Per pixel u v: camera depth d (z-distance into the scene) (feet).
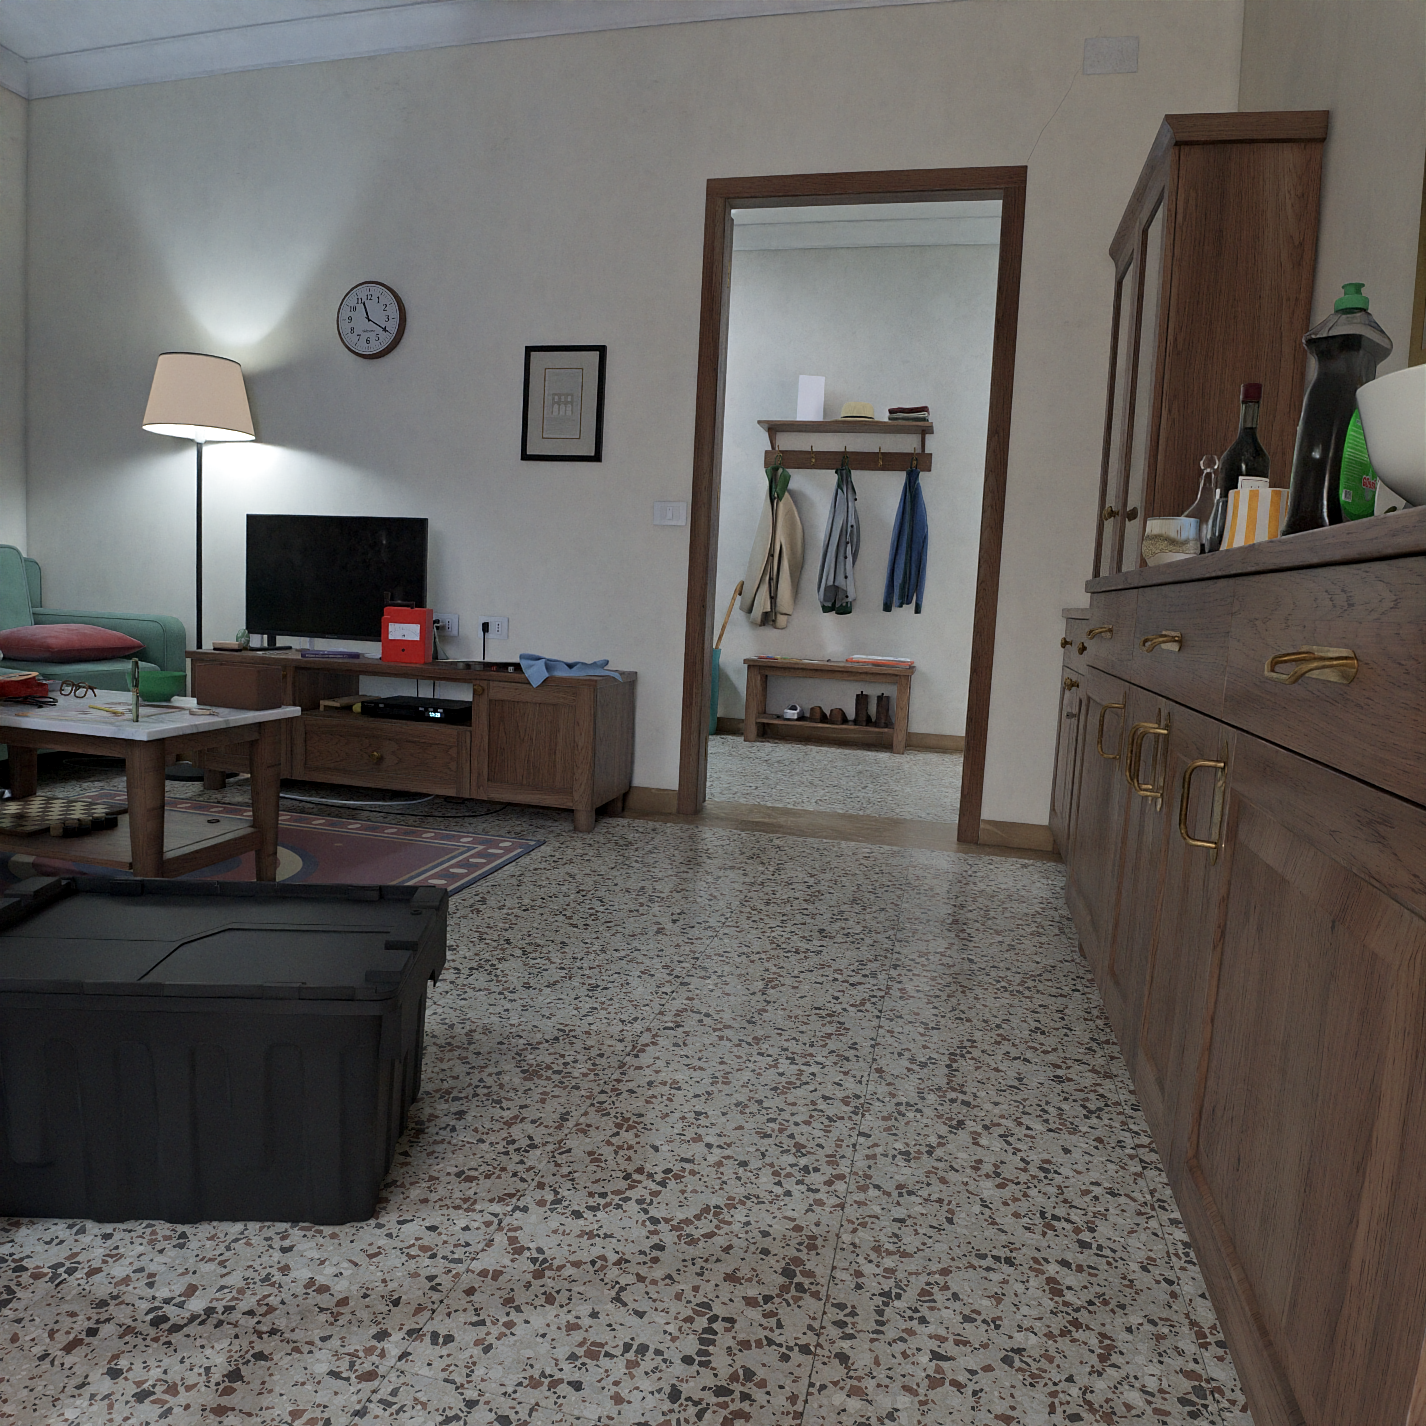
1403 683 2.090
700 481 11.098
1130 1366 3.263
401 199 11.660
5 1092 3.591
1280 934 2.742
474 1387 3.059
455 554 11.923
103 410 12.953
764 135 10.596
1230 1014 3.136
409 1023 3.929
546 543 11.633
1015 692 10.537
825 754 16.595
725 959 6.948
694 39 10.670
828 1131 4.725
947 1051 5.649
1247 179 7.029
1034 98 9.921
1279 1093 2.634
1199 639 3.918
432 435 11.848
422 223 11.625
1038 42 9.857
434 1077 5.051
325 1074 3.702
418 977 4.101
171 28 11.641
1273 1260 2.549
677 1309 3.466
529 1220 3.928
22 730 6.894
